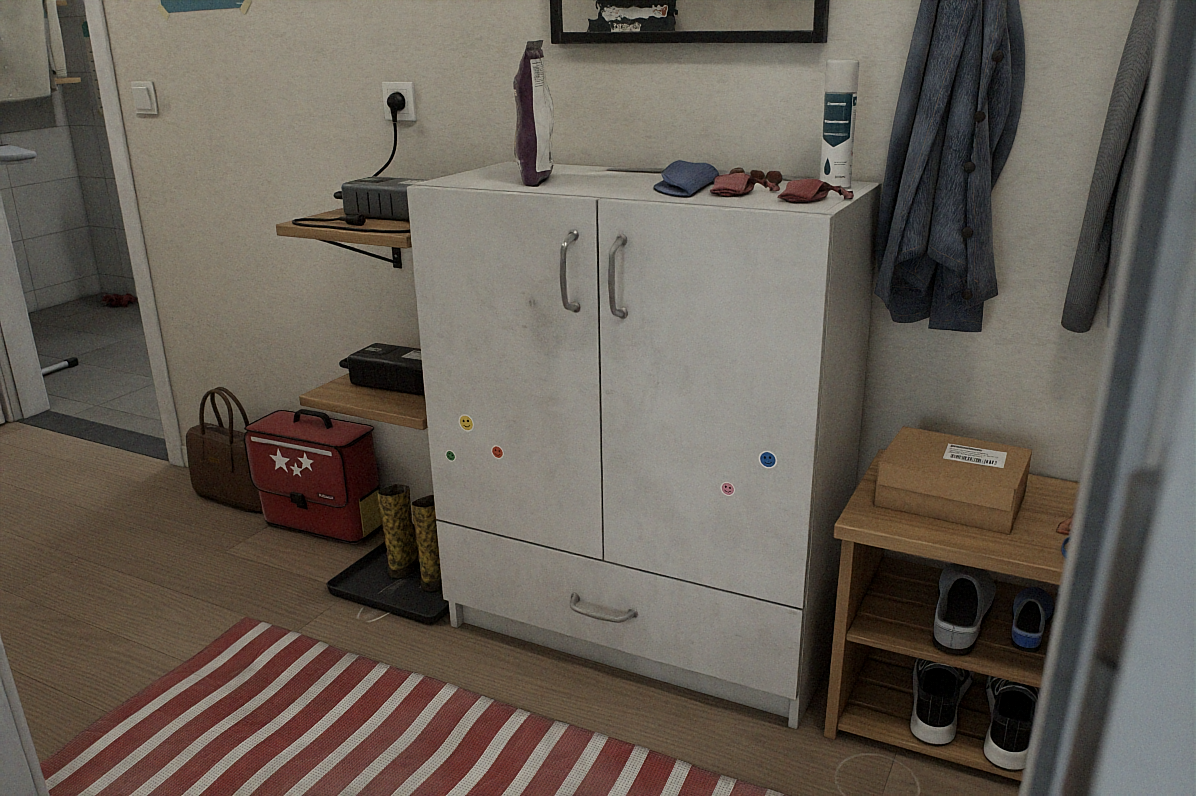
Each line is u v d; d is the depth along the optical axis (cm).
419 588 233.4
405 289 237.7
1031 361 177.2
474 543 204.4
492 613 209.1
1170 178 22.9
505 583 204.3
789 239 151.7
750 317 159.1
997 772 169.8
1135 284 24.1
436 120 217.4
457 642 213.4
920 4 154.5
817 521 172.2
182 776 174.6
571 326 175.3
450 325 187.6
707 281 160.4
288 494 254.5
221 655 208.3
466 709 191.1
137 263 277.5
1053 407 178.2
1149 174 23.1
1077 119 160.6
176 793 170.6
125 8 248.5
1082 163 162.5
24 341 335.1
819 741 182.2
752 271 156.2
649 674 200.8
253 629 217.3
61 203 476.5
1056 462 181.3
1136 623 17.3
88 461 305.3
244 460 265.2
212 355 278.1
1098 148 160.6
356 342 251.0
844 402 177.0
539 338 179.3
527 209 171.2
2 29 330.9
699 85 187.8
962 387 184.6
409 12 211.1
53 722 189.1
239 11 232.0
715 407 167.6
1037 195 167.4
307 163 238.3
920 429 180.2
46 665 206.4
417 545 228.6
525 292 177.3
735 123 187.2
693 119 190.6
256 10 229.6
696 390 168.2
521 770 175.5
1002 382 180.9
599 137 201.0
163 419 296.3
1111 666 22.1
